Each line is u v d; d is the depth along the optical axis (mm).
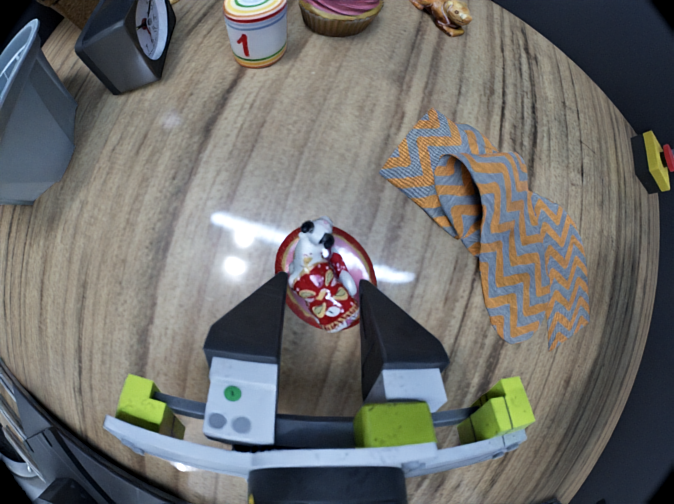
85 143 156
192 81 172
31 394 129
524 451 200
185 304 167
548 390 205
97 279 156
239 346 93
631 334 235
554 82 226
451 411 107
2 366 113
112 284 158
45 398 134
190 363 165
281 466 66
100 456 140
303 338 177
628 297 233
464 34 209
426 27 202
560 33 209
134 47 116
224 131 175
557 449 209
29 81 65
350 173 185
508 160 182
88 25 84
